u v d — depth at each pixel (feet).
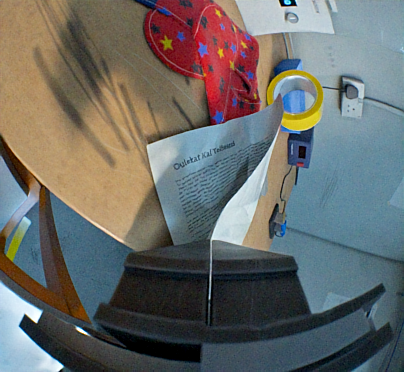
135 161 0.370
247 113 0.683
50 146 0.220
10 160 1.136
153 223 0.453
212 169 0.554
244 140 0.660
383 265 2.428
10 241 1.429
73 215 2.379
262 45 0.741
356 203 2.380
